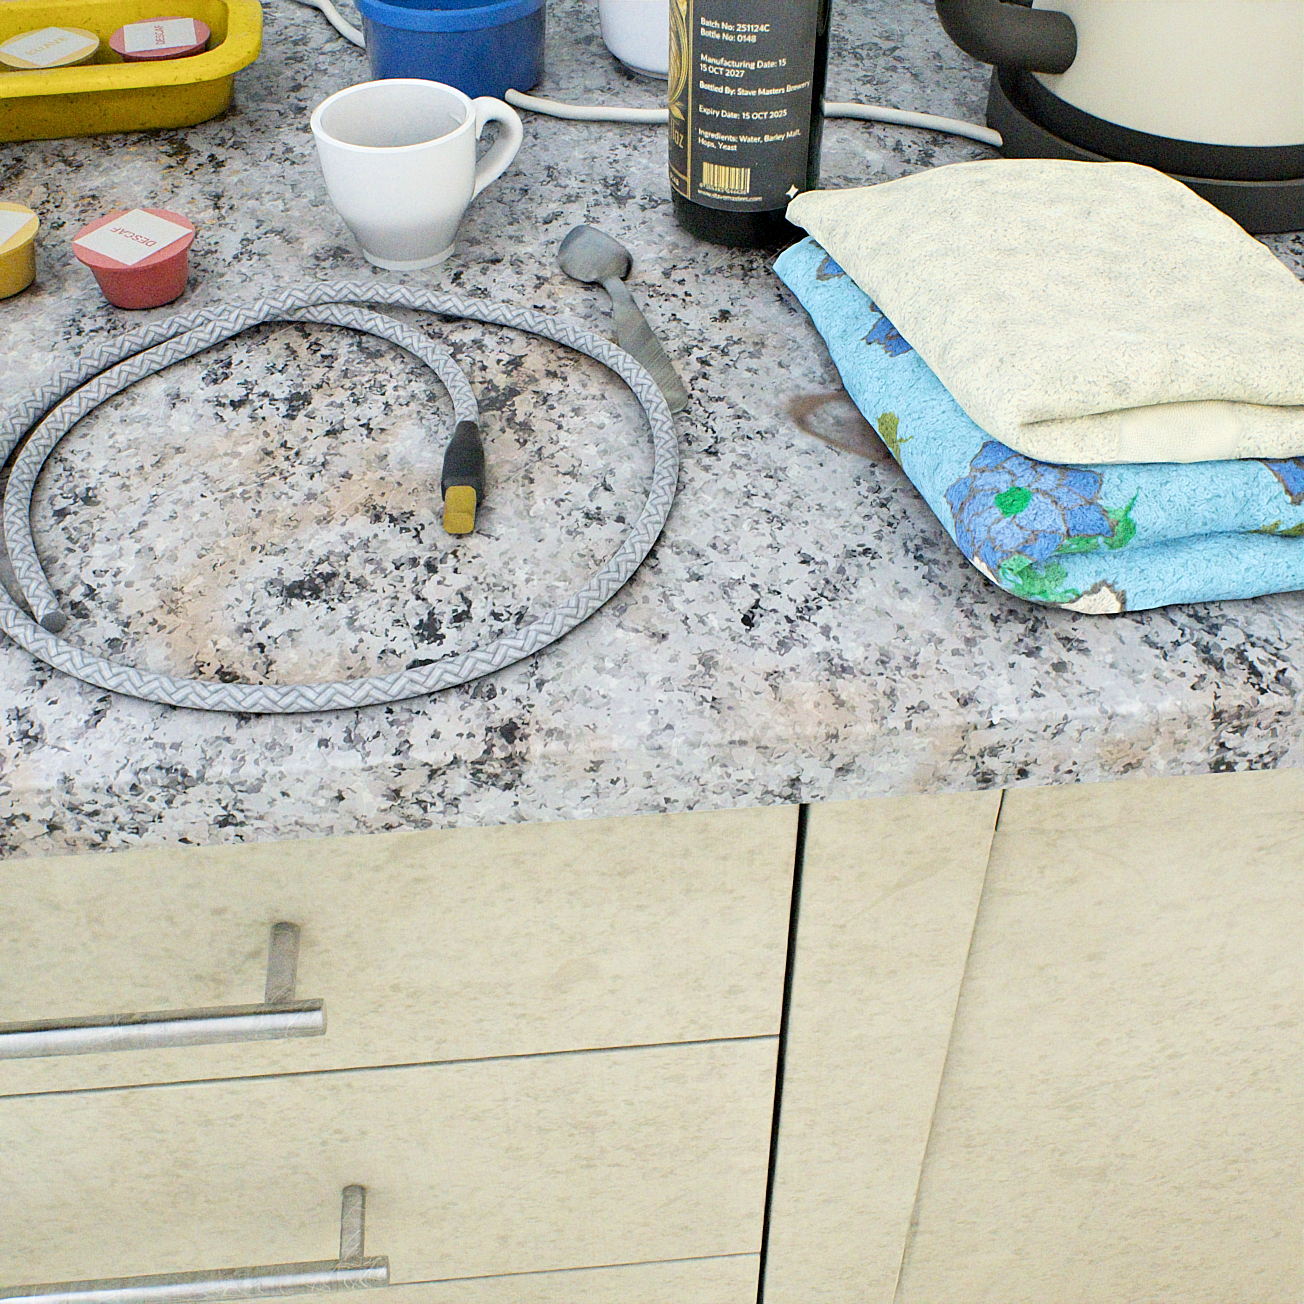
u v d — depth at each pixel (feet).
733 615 1.595
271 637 1.576
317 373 1.909
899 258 1.770
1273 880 1.947
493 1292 2.445
